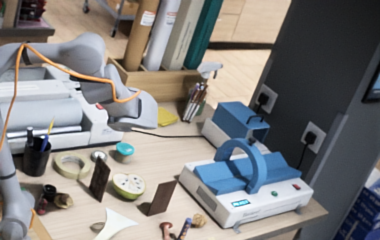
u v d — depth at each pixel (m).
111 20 5.384
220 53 5.455
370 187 2.409
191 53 2.273
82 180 1.707
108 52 4.750
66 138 1.776
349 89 1.880
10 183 1.256
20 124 1.699
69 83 1.970
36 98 1.840
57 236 1.477
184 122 2.181
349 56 1.865
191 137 2.102
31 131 1.602
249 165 1.875
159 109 2.185
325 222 2.366
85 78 1.099
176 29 2.179
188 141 2.072
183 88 2.285
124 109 1.226
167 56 2.239
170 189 1.636
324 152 1.990
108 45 4.871
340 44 1.889
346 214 2.448
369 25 1.786
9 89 1.805
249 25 5.495
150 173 1.837
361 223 2.438
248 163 1.879
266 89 2.171
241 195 1.739
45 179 1.660
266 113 2.196
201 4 2.130
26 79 2.008
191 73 2.259
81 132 1.810
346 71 1.882
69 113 1.790
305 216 1.877
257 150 1.743
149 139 2.008
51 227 1.499
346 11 1.852
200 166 1.770
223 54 5.456
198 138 2.110
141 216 1.644
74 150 1.825
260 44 5.851
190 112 2.157
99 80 1.105
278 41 2.109
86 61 1.084
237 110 2.037
